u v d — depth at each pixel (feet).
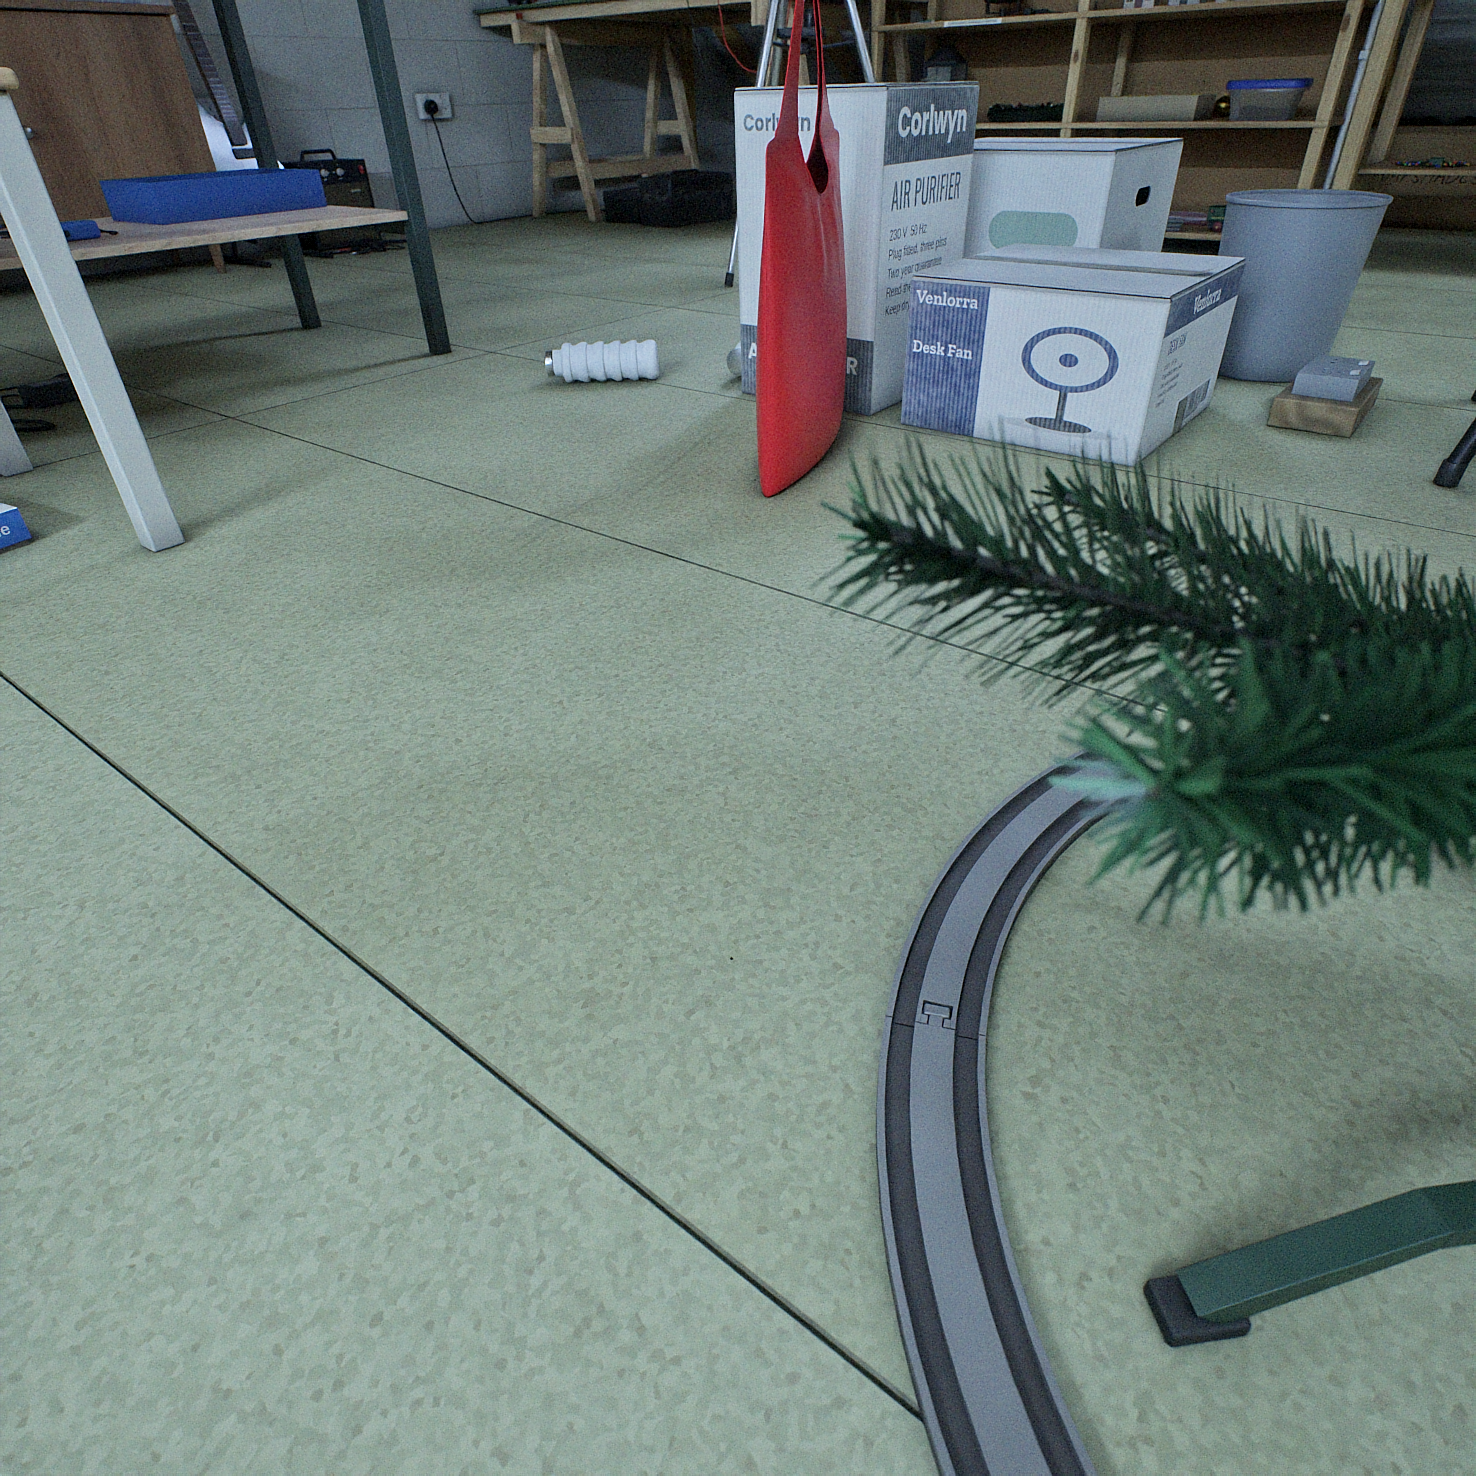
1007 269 4.648
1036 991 1.870
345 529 3.994
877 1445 1.250
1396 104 9.289
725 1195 1.539
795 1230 1.489
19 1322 1.403
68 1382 1.335
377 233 12.047
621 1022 1.832
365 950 2.004
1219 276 4.468
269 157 6.940
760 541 3.780
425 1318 1.394
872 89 4.368
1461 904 2.038
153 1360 1.356
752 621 3.209
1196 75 9.941
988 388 4.661
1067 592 0.833
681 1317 1.387
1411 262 9.003
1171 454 4.540
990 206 5.672
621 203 13.307
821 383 4.207
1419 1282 1.402
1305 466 4.355
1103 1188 1.533
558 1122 1.665
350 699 2.851
